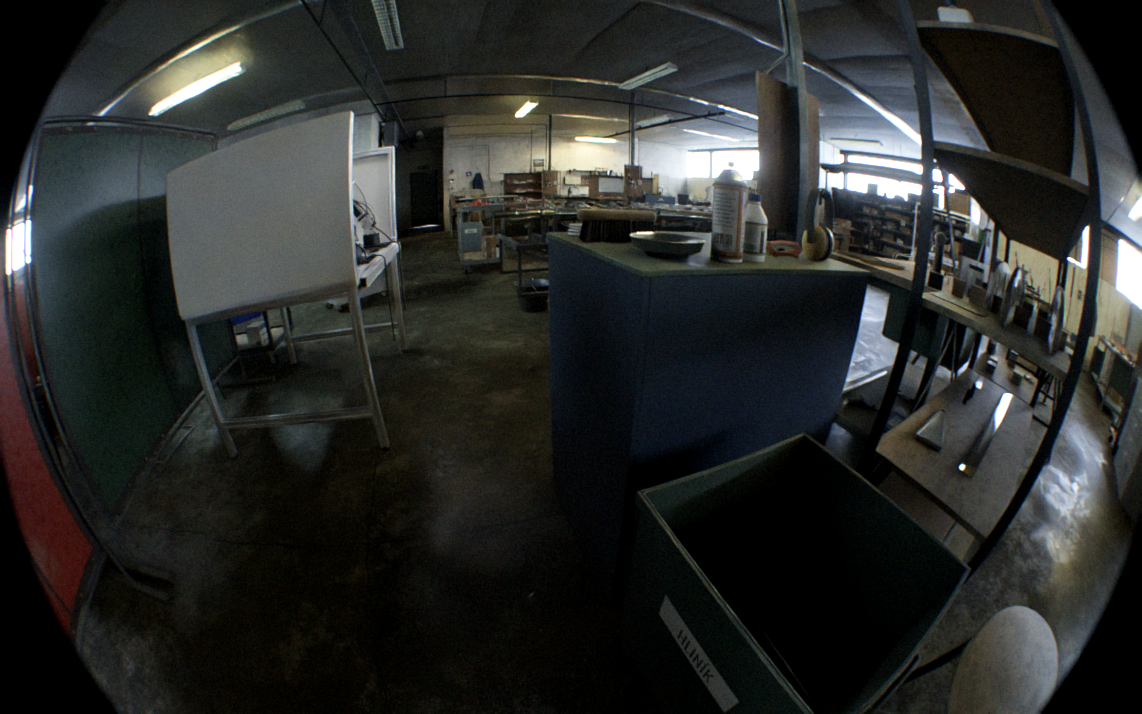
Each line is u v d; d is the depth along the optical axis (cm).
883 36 184.9
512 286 428.8
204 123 307.4
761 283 68.9
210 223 94.4
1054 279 273.7
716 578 84.9
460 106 733.6
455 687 65.9
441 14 271.6
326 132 102.2
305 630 69.1
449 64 443.3
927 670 23.6
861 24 184.3
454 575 102.3
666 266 63.2
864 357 257.9
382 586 93.2
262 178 98.5
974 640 16.0
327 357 249.4
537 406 199.5
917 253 58.5
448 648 77.4
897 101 330.3
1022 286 65.9
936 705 28.3
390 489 135.7
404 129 810.0
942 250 94.2
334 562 97.1
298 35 214.1
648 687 68.4
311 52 267.3
